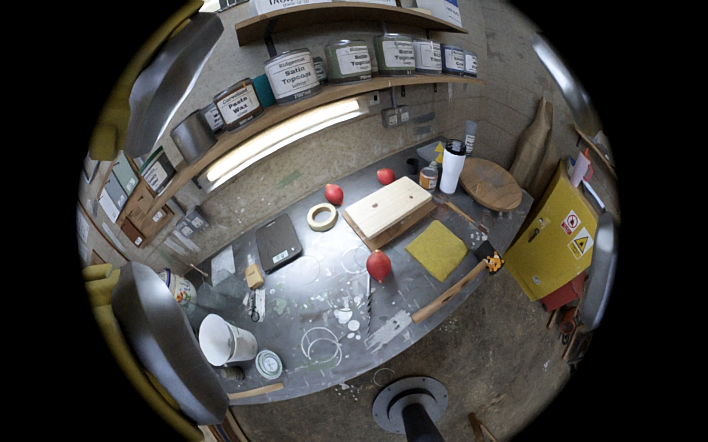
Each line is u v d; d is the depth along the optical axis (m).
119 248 0.270
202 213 0.534
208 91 0.299
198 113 0.209
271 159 0.585
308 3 0.158
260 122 0.265
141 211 0.327
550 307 0.613
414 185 0.621
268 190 0.661
